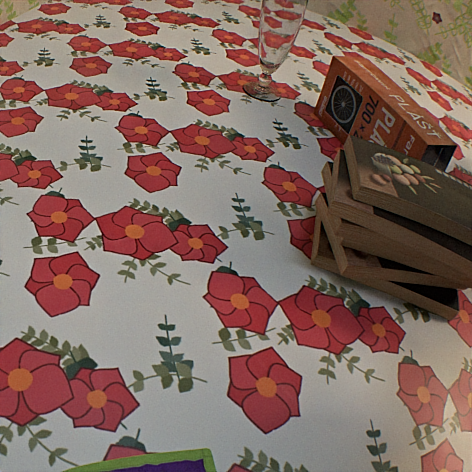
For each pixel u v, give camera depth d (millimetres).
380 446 296
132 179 515
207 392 344
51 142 569
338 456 297
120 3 901
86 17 849
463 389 309
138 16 849
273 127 580
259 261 427
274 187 498
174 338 378
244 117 596
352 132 528
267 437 315
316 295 397
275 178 509
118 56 726
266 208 476
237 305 395
